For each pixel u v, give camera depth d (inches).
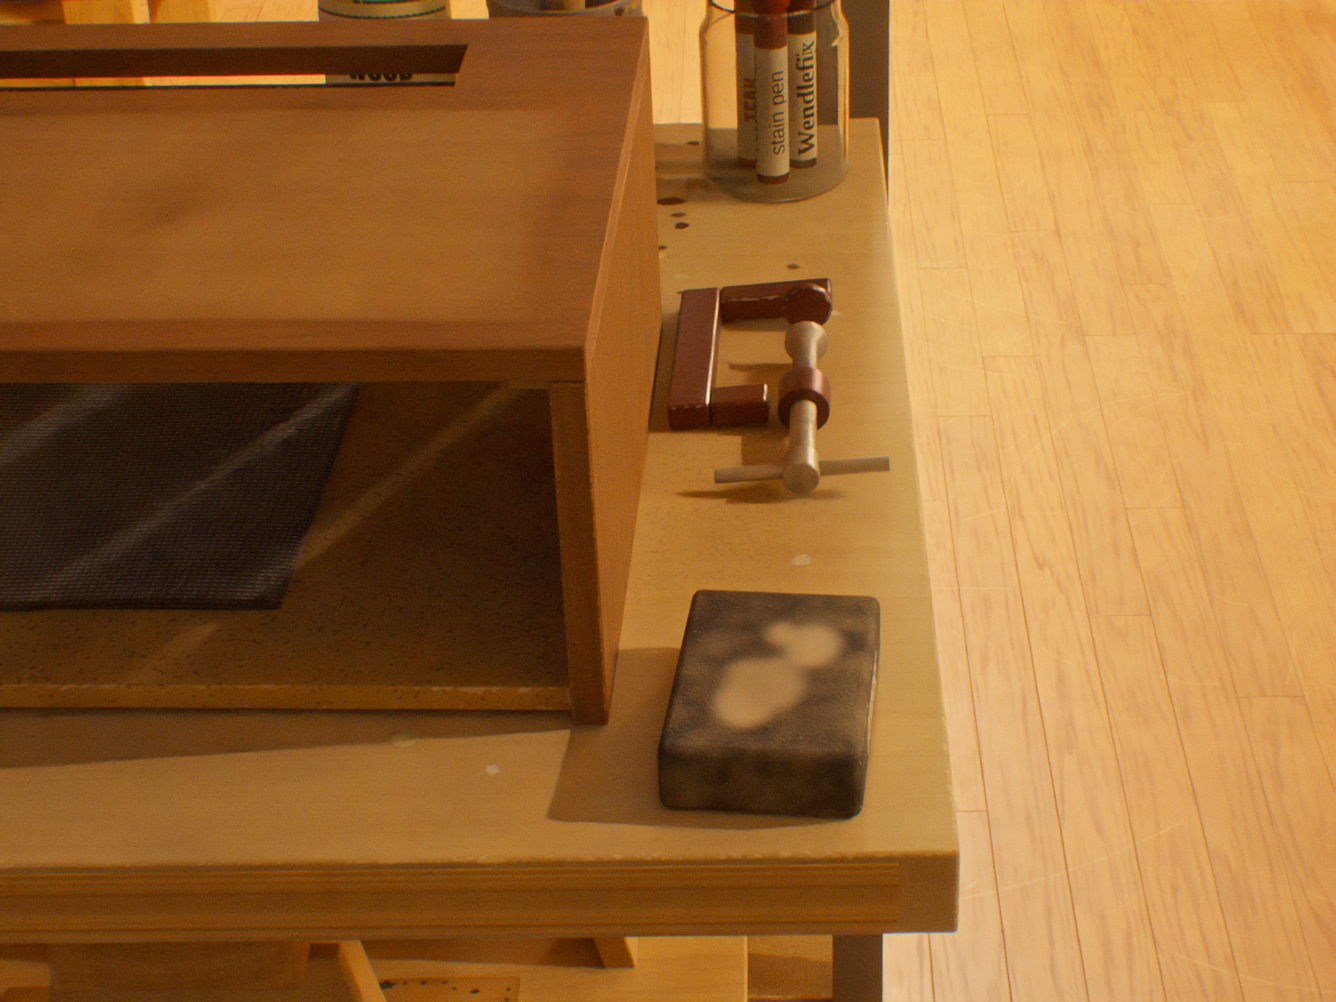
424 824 33.91
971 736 86.68
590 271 34.46
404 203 36.58
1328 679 88.72
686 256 48.41
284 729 35.87
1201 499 99.24
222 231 36.00
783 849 33.19
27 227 36.36
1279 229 119.60
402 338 32.98
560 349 32.64
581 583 34.44
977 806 83.41
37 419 42.56
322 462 41.03
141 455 41.40
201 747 35.57
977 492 100.33
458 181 37.17
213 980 35.43
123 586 37.99
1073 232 120.14
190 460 41.20
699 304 45.55
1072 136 129.77
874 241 48.67
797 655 35.12
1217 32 141.29
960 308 113.88
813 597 36.37
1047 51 139.81
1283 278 115.23
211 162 38.10
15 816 34.39
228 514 39.71
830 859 33.11
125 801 34.58
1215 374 107.79
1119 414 105.19
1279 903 78.74
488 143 38.33
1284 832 81.67
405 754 35.26
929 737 35.14
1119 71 136.98
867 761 34.41
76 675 36.22
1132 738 86.25
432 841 33.60
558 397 32.99
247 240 35.71
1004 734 86.72
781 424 42.76
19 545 39.14
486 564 38.33
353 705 35.90
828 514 40.25
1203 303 113.42
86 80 128.47
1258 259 116.98
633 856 33.21
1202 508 98.67
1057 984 76.01
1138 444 103.05
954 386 107.76
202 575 38.18
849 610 36.05
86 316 33.87
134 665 36.38
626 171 38.61
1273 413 104.78
